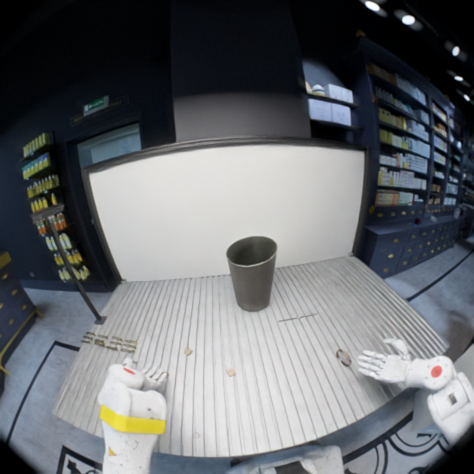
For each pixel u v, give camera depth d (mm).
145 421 148
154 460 407
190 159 759
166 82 1165
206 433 289
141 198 810
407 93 930
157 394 215
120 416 129
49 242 1429
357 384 343
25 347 874
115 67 981
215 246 956
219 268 1018
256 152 771
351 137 1506
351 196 898
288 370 464
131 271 980
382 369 267
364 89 1044
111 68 976
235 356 543
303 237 982
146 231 884
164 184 795
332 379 392
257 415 332
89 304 622
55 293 1911
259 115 801
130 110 1234
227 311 778
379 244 1460
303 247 1011
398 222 1629
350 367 414
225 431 290
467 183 1735
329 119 1183
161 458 432
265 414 332
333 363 446
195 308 792
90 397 318
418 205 1580
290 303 781
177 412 342
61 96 958
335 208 923
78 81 939
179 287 949
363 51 772
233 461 407
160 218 863
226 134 835
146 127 1335
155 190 802
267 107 783
